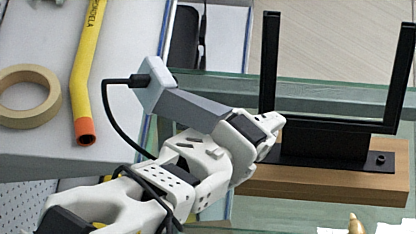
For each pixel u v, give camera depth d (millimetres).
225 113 884
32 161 1449
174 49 2126
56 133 1465
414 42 949
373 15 2639
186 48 2141
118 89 1520
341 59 2541
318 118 1049
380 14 2643
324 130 1055
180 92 869
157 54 1561
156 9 1624
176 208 799
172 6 1634
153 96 868
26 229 1865
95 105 1500
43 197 1979
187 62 2137
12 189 1745
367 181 1081
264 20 938
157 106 873
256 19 2608
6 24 1587
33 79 1515
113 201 771
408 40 947
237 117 896
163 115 879
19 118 1448
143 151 894
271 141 898
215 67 2312
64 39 1575
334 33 2593
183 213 815
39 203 1950
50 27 1588
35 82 1519
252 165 891
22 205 1822
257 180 1076
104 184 784
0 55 1548
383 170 1087
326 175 1083
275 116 941
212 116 877
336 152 1081
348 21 2622
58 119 1481
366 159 1088
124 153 1450
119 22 1603
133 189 801
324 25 2608
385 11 2650
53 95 1475
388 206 1098
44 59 1548
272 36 953
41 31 1582
